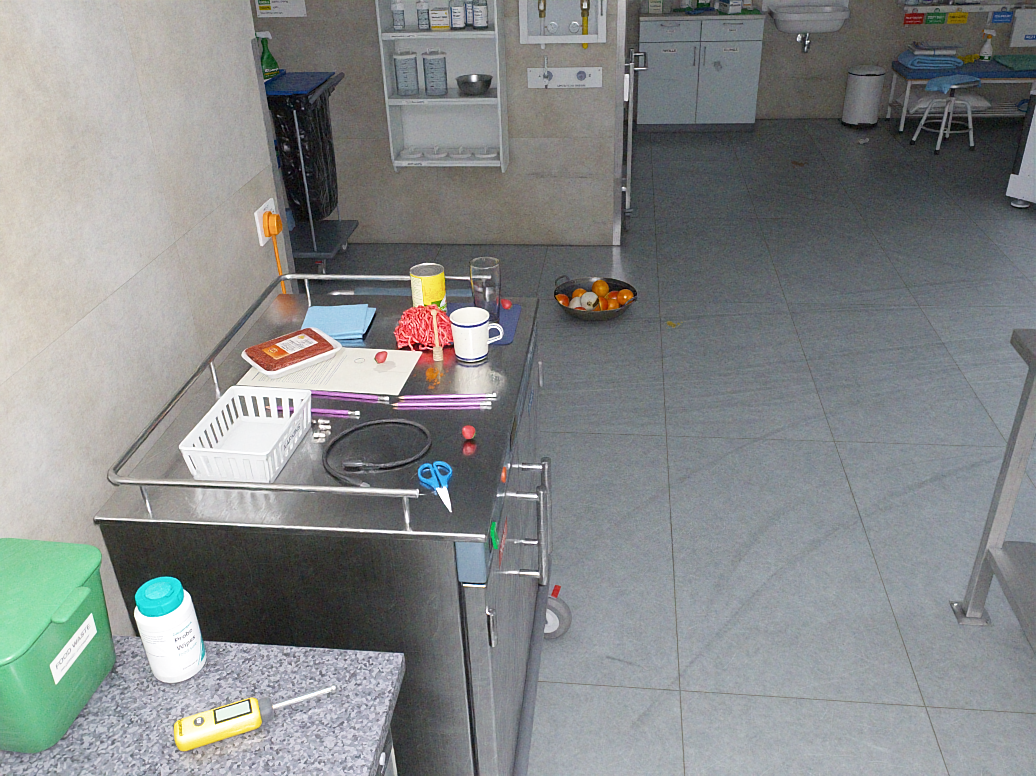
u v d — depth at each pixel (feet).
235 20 6.898
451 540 4.501
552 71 15.129
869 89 22.617
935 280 14.726
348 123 15.979
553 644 8.111
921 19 21.899
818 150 21.476
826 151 21.381
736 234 16.840
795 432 10.970
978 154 20.754
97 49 5.124
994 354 12.499
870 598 8.478
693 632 8.180
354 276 6.901
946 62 21.935
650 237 16.855
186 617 3.911
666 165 20.831
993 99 23.324
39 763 3.669
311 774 3.581
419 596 4.739
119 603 5.508
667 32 22.004
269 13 15.194
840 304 14.059
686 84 22.551
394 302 6.928
